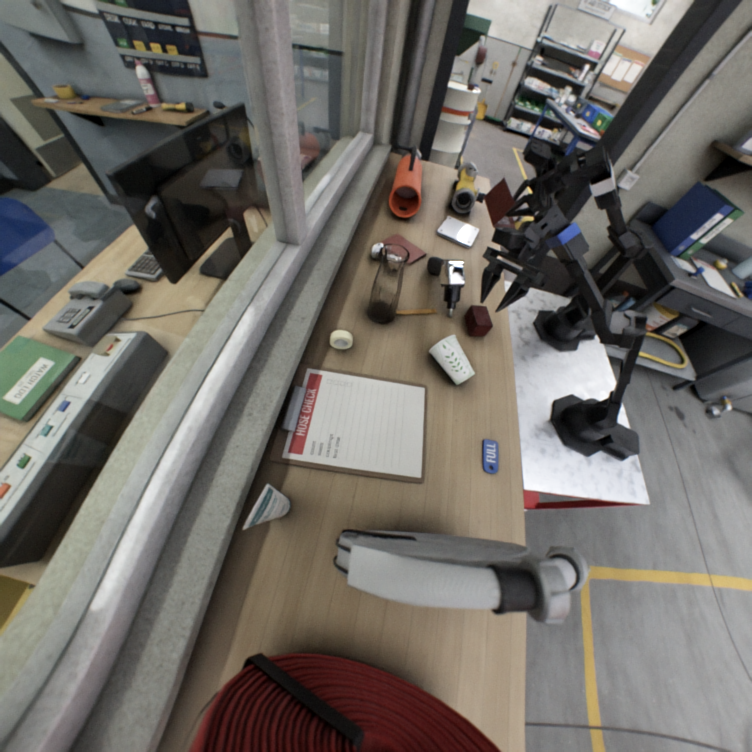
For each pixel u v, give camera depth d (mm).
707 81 926
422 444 555
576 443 761
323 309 706
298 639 369
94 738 242
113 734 245
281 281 575
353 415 564
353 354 648
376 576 237
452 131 2382
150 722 253
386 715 261
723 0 796
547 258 1898
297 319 589
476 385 656
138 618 300
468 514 502
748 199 1235
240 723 193
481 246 976
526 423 781
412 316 740
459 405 621
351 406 574
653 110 1058
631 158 1251
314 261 692
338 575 423
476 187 1246
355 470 511
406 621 401
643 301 1351
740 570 1298
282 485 481
